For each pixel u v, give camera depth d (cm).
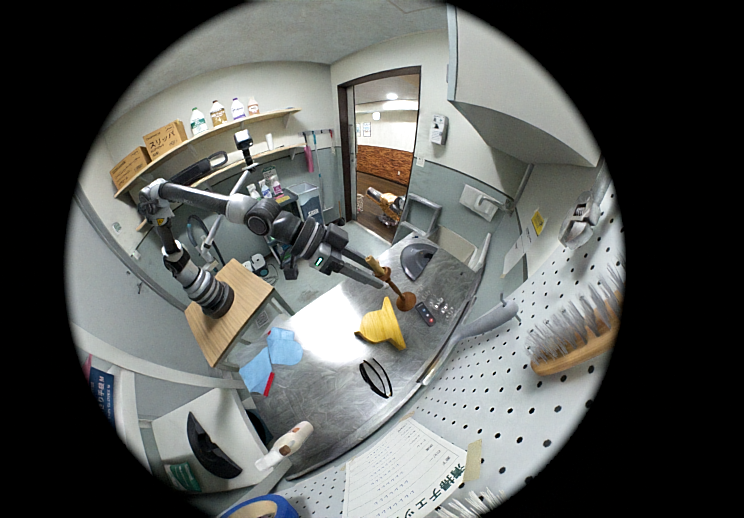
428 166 92.3
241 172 109.5
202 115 43.7
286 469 17.1
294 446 16.8
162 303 64.4
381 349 43.3
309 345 45.1
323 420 29.2
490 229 77.0
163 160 43.1
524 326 9.7
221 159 87.9
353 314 52.1
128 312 27.5
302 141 128.0
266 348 43.0
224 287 51.6
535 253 16.3
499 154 45.4
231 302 50.9
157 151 32.3
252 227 18.1
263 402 31.3
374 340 41.1
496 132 17.9
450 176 83.1
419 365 38.5
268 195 134.0
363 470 9.0
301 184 156.3
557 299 5.6
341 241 22.0
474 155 59.6
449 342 22.8
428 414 14.1
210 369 82.1
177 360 53.3
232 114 60.3
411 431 12.6
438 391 17.9
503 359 10.0
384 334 42.1
